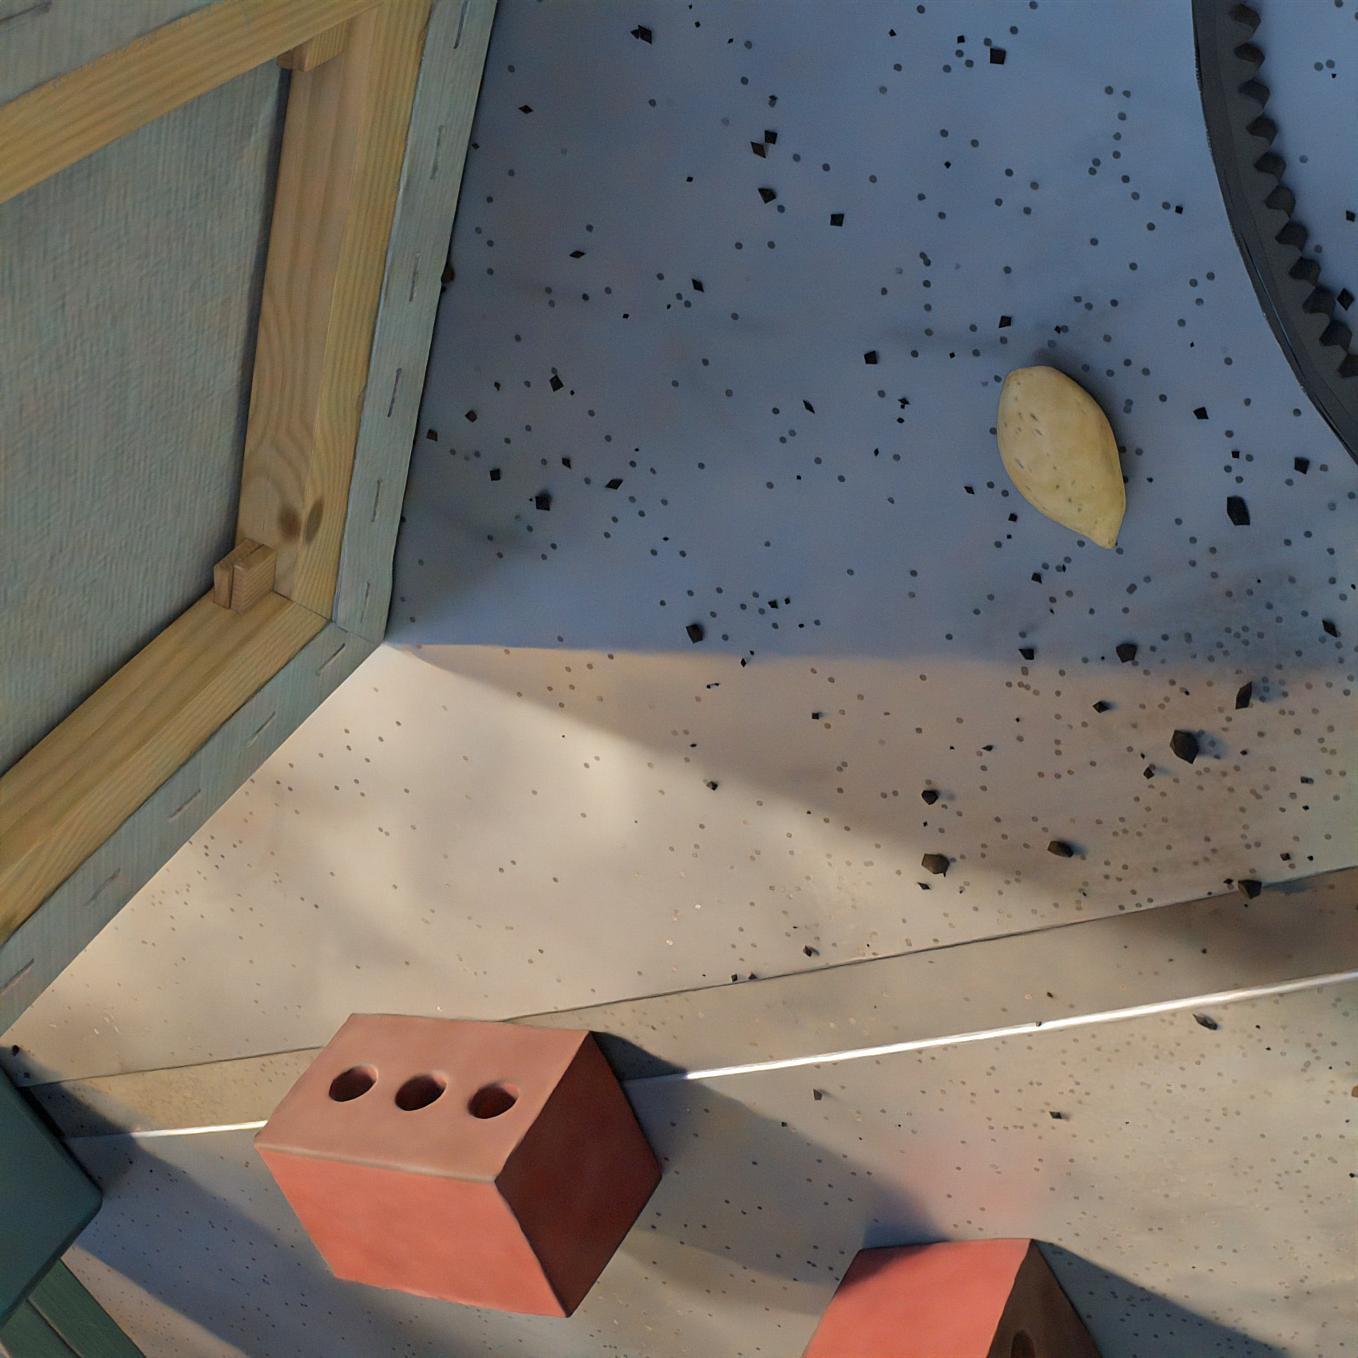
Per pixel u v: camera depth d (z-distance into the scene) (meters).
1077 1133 0.409
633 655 0.386
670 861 0.414
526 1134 0.430
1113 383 0.310
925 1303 0.430
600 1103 0.456
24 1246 0.587
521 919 0.445
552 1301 0.439
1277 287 0.275
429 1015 0.481
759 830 0.398
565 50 0.317
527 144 0.330
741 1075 0.444
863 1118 0.435
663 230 0.329
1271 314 0.277
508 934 0.450
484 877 0.442
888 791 0.378
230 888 0.488
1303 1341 0.417
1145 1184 0.409
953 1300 0.427
